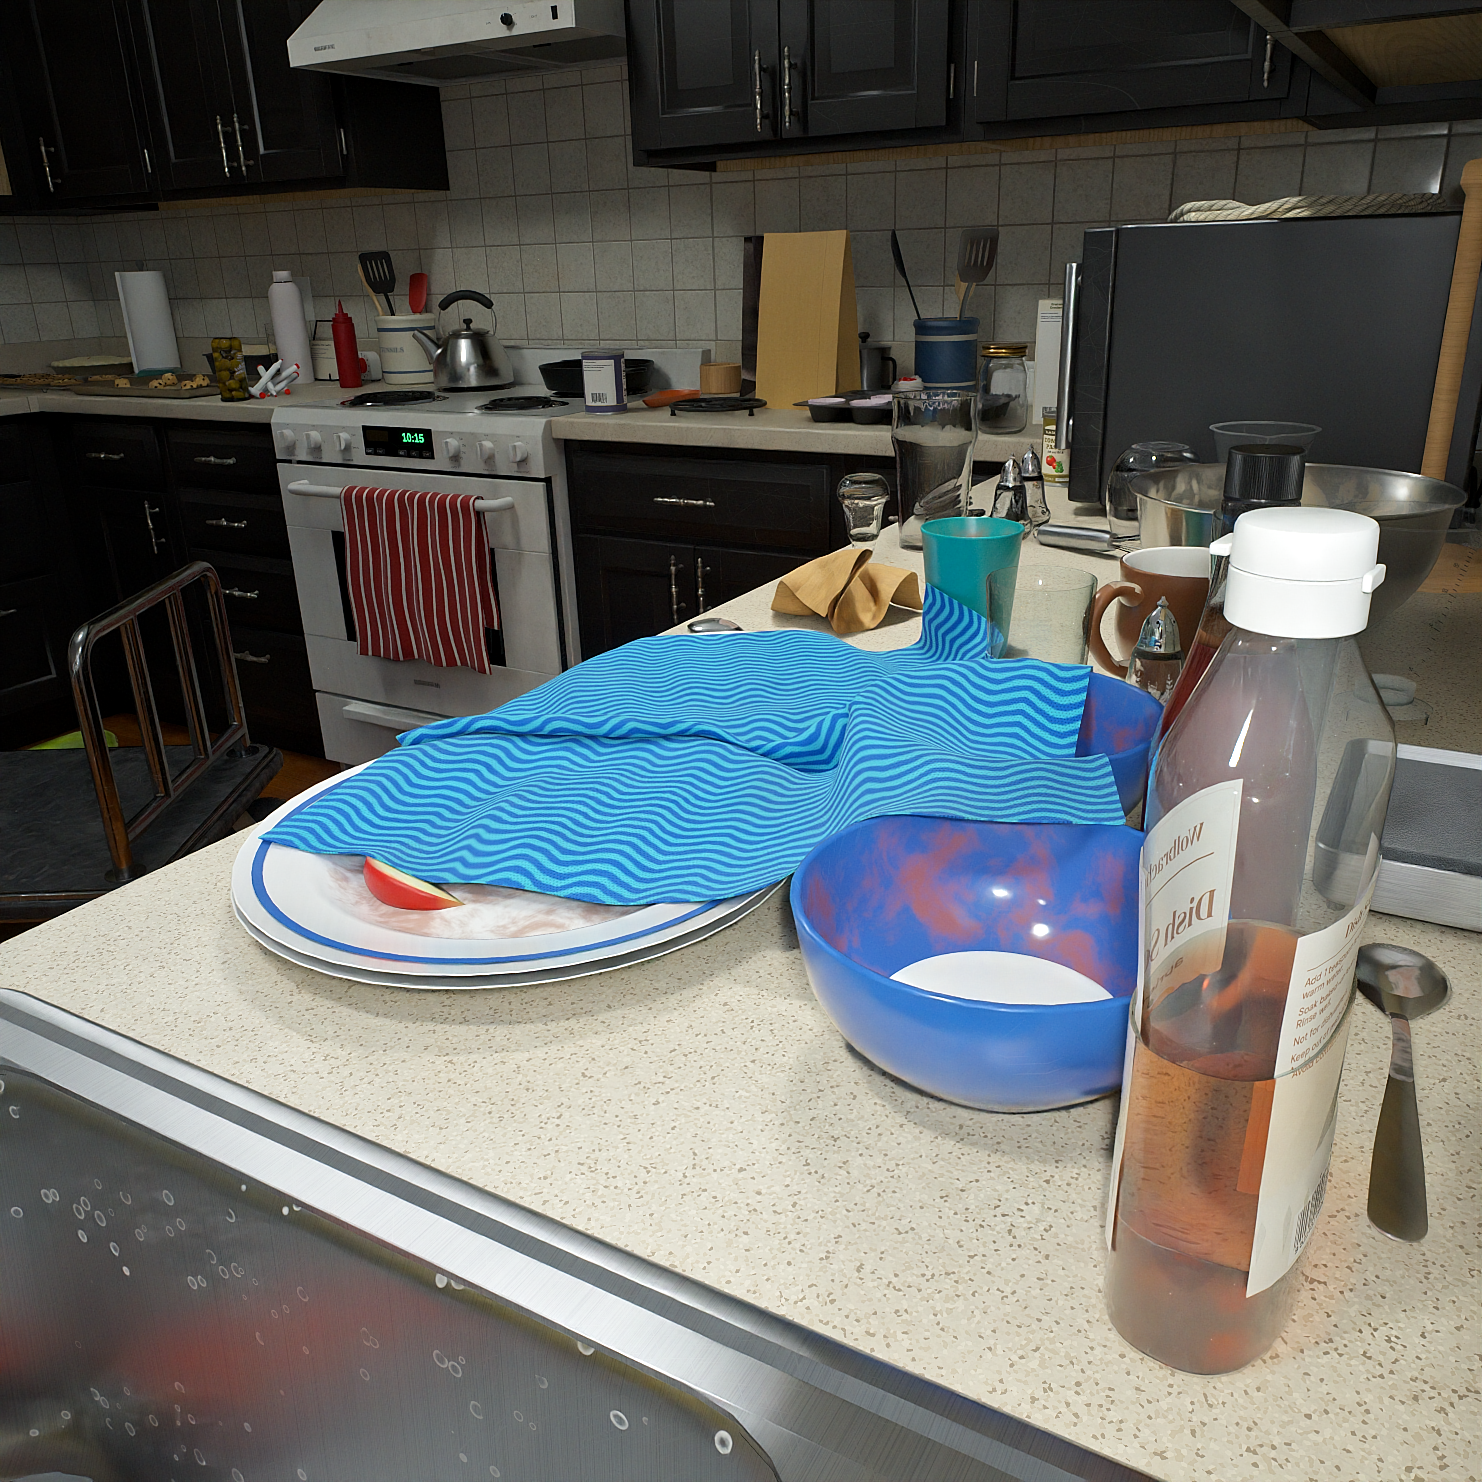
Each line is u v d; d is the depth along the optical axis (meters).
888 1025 0.394
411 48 2.487
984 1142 0.419
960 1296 0.358
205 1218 0.428
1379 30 1.272
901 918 0.504
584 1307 0.355
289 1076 0.465
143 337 3.611
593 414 2.415
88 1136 0.454
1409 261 1.146
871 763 0.559
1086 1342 0.342
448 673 2.718
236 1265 0.426
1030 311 2.500
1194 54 1.942
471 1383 0.375
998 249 2.492
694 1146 0.422
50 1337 0.507
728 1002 0.502
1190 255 1.235
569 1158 0.418
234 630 3.126
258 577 3.003
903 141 2.218
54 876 2.014
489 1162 0.417
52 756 2.518
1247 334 1.233
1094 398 1.327
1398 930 0.539
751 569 2.297
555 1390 0.355
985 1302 0.356
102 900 0.601
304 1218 0.401
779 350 2.402
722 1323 0.347
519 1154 0.421
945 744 0.610
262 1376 0.437
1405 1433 0.313
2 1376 0.511
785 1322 0.346
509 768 0.685
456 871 0.577
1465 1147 0.410
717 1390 0.328
